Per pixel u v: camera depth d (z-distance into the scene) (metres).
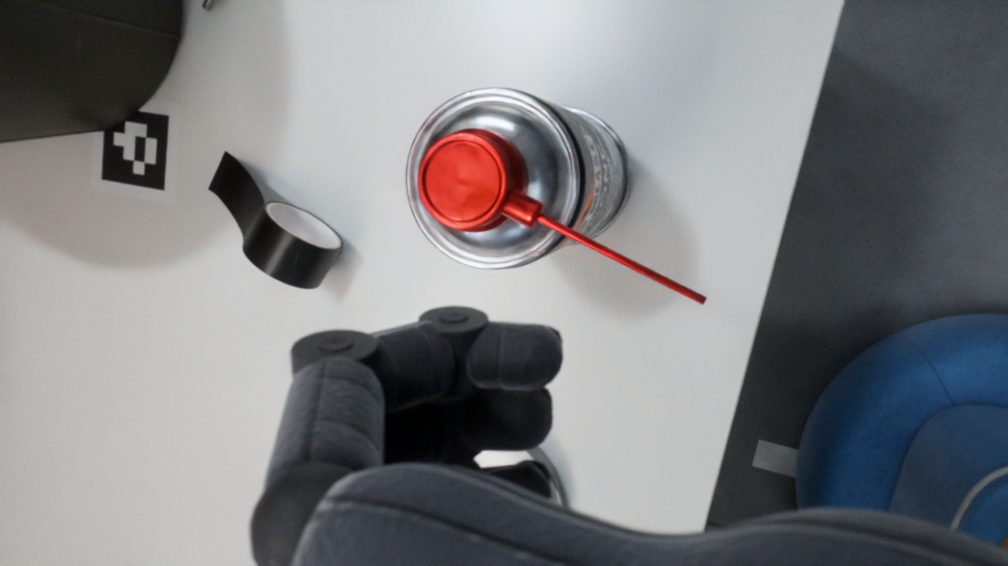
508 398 0.177
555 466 0.628
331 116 0.633
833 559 0.076
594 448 0.618
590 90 0.581
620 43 0.571
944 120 1.240
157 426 0.716
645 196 0.582
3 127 0.547
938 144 1.247
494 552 0.091
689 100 0.565
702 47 0.558
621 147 0.576
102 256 0.705
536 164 0.387
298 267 0.594
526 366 0.163
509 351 0.164
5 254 0.730
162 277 0.693
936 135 1.245
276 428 0.686
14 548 0.777
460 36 0.599
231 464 0.702
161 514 0.728
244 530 0.709
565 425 0.622
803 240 1.315
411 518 0.096
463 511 0.096
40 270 0.723
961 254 1.260
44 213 0.713
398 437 0.168
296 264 0.593
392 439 0.168
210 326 0.688
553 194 0.393
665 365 0.596
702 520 0.605
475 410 0.177
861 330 1.313
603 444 0.616
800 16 0.540
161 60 0.641
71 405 0.736
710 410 0.592
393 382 0.155
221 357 0.689
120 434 0.727
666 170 0.576
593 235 0.590
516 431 0.175
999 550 0.078
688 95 0.565
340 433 0.122
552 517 0.095
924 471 1.060
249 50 0.642
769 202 0.562
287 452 0.119
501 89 0.399
